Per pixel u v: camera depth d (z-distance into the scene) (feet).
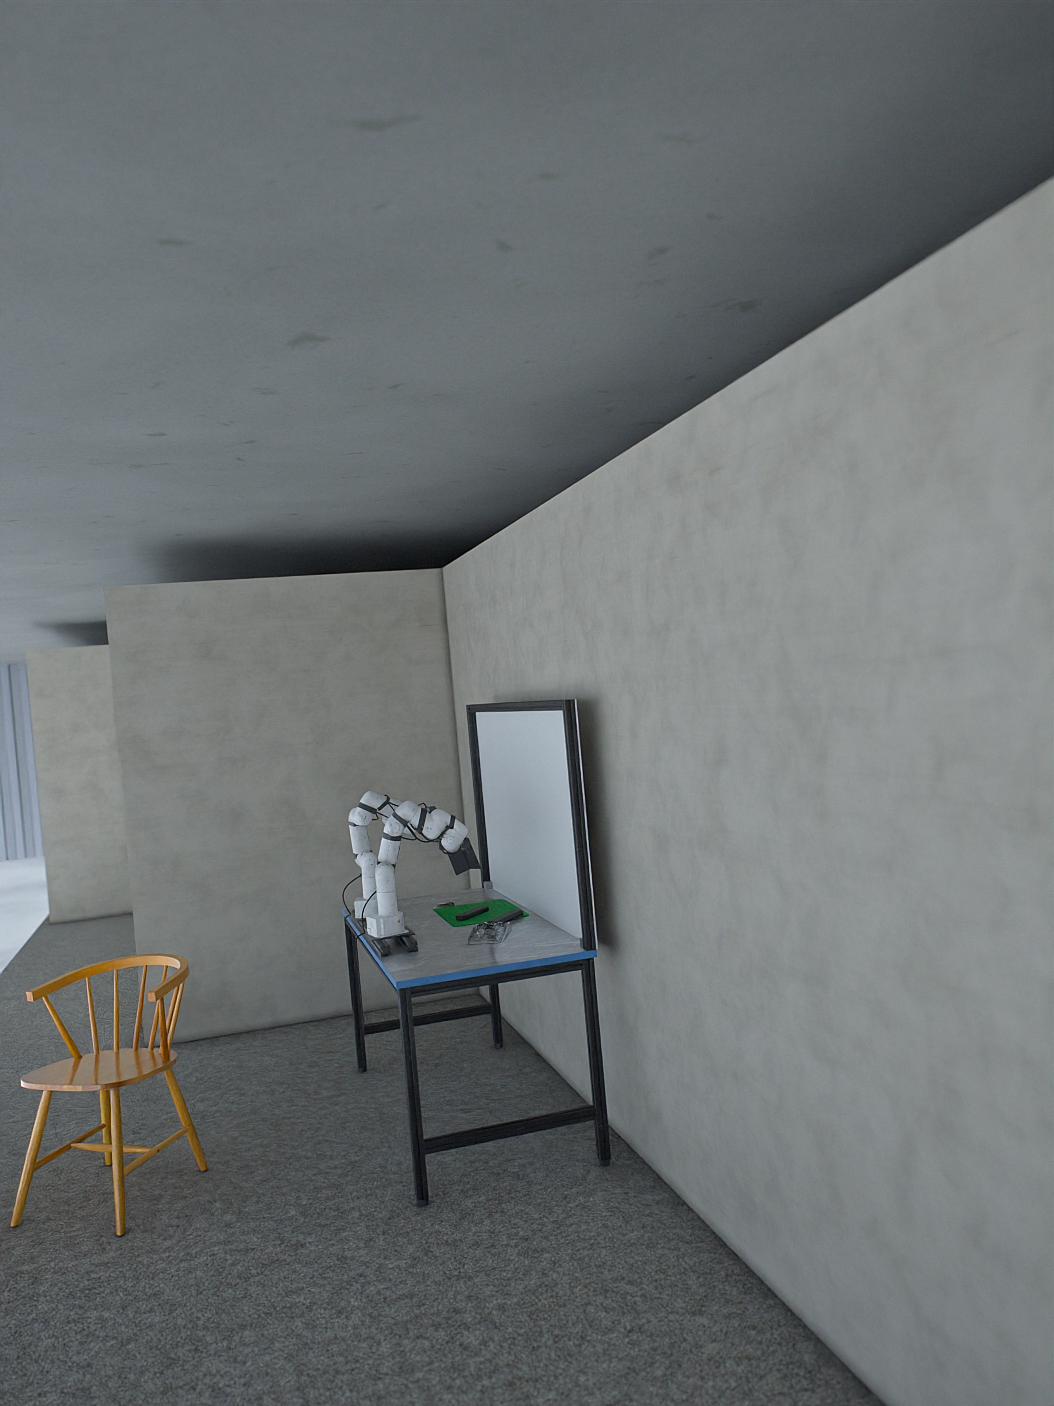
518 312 9.877
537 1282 11.109
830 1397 8.982
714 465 10.271
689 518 10.883
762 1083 10.412
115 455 13.819
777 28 5.840
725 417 9.983
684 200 7.852
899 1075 8.238
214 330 9.660
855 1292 9.113
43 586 25.664
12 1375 10.290
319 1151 14.866
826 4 5.665
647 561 11.983
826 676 8.733
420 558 26.551
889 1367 8.714
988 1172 7.343
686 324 10.626
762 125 6.867
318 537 21.898
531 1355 9.900
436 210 7.664
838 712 8.611
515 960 13.424
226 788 20.732
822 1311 9.676
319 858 21.186
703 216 8.154
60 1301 11.549
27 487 15.186
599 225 8.153
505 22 5.580
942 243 9.105
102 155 6.536
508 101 6.330
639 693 12.530
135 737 20.300
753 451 9.545
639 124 6.722
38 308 8.809
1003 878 6.955
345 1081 17.546
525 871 16.440
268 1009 20.874
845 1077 8.975
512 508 20.448
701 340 11.176
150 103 6.031
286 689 21.069
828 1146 9.332
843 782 8.628
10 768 52.518
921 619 7.522
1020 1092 6.974
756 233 8.558
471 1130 13.268
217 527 19.723
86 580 25.273
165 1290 11.586
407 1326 10.530
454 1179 13.643
